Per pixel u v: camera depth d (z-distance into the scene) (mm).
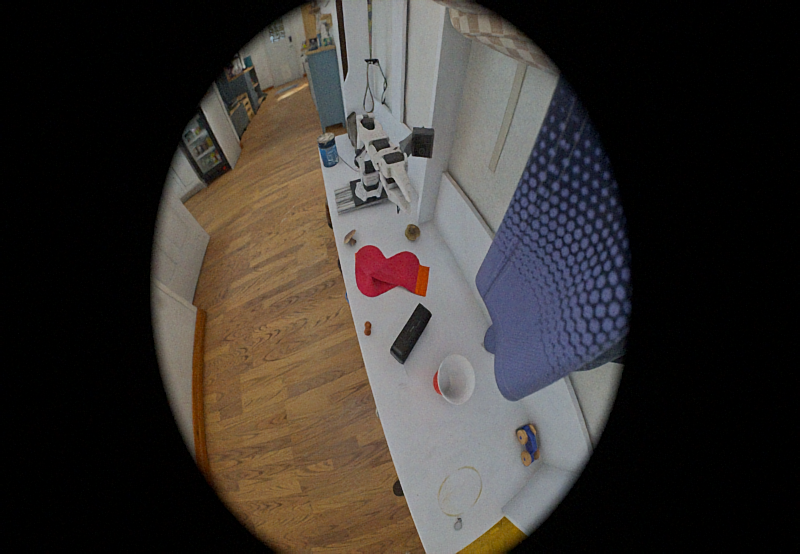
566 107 62
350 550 514
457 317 465
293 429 744
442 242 570
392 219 609
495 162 312
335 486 647
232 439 676
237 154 1926
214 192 1621
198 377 751
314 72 1413
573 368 91
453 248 533
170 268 798
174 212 842
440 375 404
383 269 509
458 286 504
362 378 864
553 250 117
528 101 196
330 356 905
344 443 734
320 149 685
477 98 289
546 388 284
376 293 488
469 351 427
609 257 66
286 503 584
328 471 675
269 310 1003
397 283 491
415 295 491
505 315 186
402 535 555
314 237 1241
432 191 511
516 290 166
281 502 582
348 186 657
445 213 520
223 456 625
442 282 509
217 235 1294
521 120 223
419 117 518
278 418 758
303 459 688
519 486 283
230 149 1736
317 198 1424
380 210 628
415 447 340
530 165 106
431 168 445
